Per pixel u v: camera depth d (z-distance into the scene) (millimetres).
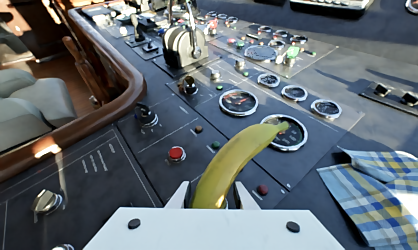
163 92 462
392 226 208
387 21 517
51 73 2549
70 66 2669
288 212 94
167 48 516
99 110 388
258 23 766
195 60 552
